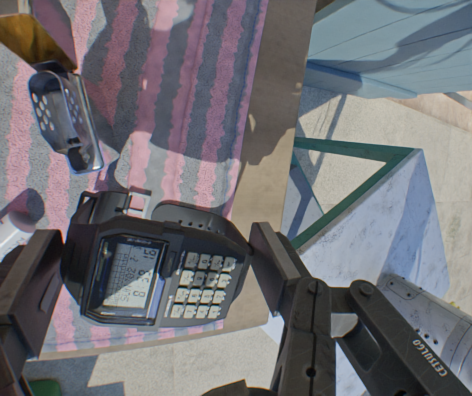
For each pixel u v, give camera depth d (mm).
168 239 71
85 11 97
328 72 772
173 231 74
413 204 433
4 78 84
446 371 58
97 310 62
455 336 284
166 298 73
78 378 726
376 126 1404
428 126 1688
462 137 1990
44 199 98
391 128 1476
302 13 162
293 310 69
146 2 111
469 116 2025
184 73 127
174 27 121
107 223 64
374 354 78
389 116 1454
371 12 399
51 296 61
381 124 1425
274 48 155
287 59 161
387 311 76
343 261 356
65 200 103
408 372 58
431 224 478
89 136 77
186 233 76
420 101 1606
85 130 74
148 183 124
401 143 1544
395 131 1499
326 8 435
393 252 420
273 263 89
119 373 811
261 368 1187
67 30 67
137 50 113
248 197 159
